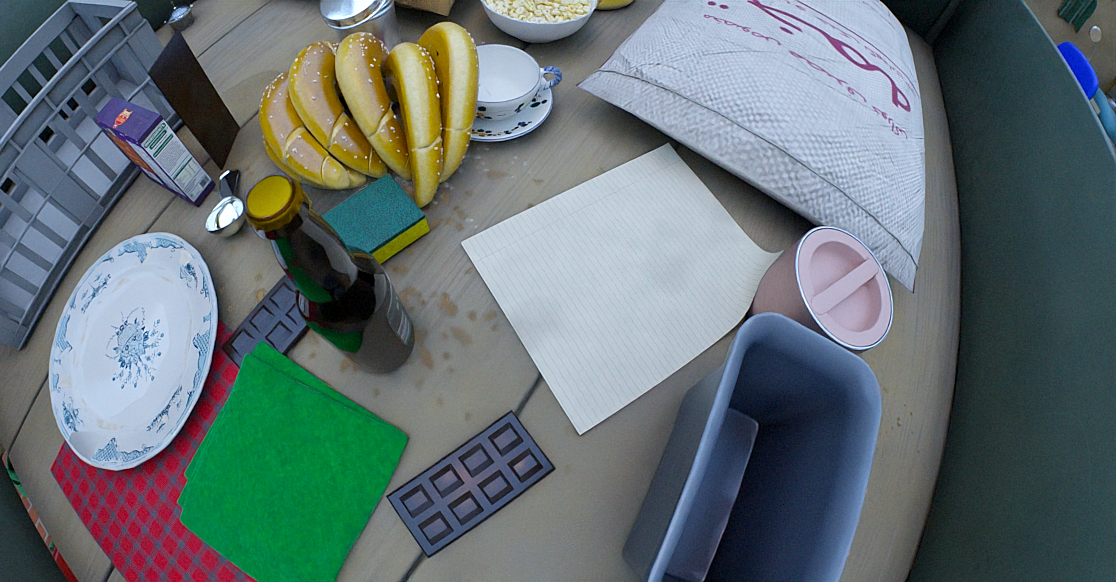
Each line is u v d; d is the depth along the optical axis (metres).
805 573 0.216
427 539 0.331
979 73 0.471
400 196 0.421
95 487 0.327
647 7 0.616
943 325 0.412
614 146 0.492
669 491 0.294
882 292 0.319
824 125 0.366
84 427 0.336
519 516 0.345
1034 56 0.305
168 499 0.332
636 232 0.445
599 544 0.336
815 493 0.250
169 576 0.303
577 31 0.579
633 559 0.288
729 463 0.355
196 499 0.328
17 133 0.284
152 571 0.302
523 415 0.378
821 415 0.286
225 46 0.584
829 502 0.233
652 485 0.342
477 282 0.424
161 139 0.365
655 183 0.470
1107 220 0.172
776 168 0.401
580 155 0.485
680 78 0.411
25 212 0.331
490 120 0.494
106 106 0.362
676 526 0.216
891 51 0.401
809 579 0.211
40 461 0.331
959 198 0.489
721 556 0.313
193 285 0.398
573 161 0.482
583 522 0.344
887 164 0.352
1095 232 0.191
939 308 0.422
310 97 0.399
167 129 0.366
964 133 0.505
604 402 0.380
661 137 0.500
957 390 0.367
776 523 0.270
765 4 0.413
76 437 0.327
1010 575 0.173
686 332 0.405
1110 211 0.168
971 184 0.461
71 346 0.369
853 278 0.323
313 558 0.317
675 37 0.410
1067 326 0.216
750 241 0.443
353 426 0.361
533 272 0.426
